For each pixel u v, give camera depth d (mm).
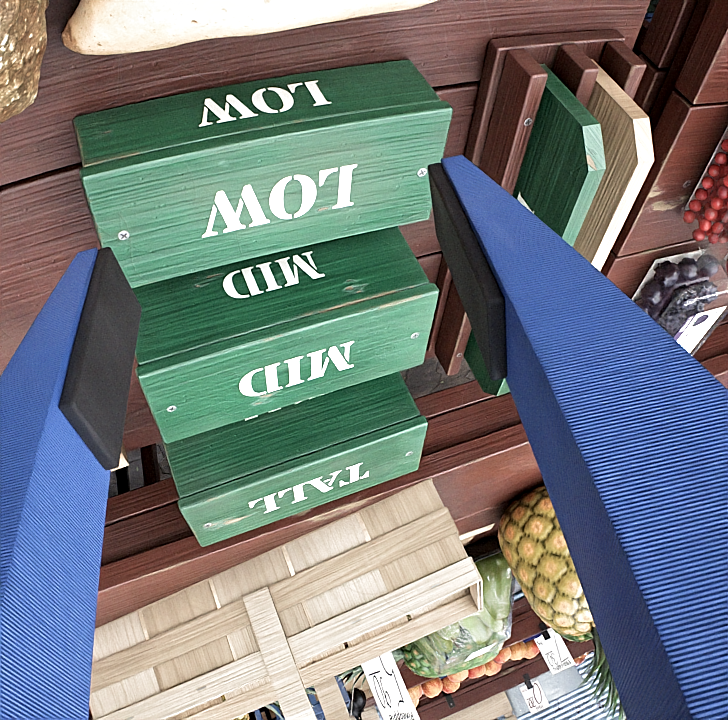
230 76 303
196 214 309
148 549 549
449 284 504
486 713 2294
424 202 362
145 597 569
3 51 194
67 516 68
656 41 388
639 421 54
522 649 2177
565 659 2065
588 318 63
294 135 291
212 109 294
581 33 348
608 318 62
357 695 1777
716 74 362
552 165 361
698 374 56
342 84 313
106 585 524
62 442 71
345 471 482
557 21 340
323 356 401
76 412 72
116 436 81
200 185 295
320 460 453
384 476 518
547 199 378
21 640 55
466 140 398
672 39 377
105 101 287
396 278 393
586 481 53
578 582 665
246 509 471
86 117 286
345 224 354
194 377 368
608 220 383
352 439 461
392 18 306
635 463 51
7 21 185
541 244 72
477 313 76
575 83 340
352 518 587
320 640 551
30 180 307
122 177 274
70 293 84
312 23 241
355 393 477
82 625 66
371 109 306
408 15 308
